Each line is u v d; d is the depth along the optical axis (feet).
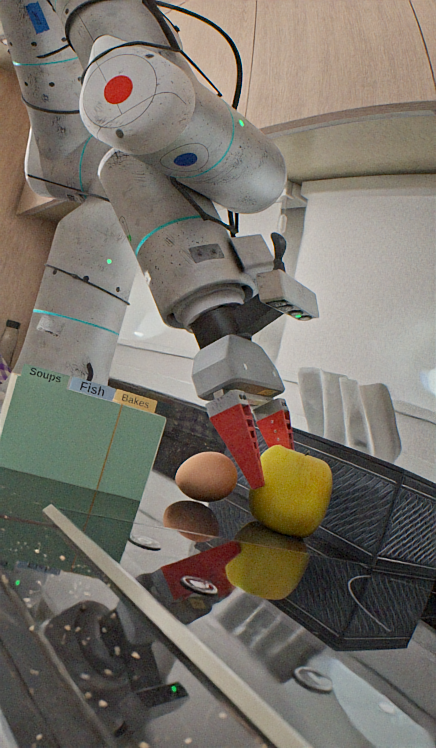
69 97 2.265
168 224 1.673
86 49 1.392
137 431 1.407
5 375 4.494
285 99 2.004
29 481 1.326
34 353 2.704
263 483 1.532
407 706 0.546
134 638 0.654
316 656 0.665
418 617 0.965
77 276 2.565
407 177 1.928
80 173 2.568
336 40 1.579
